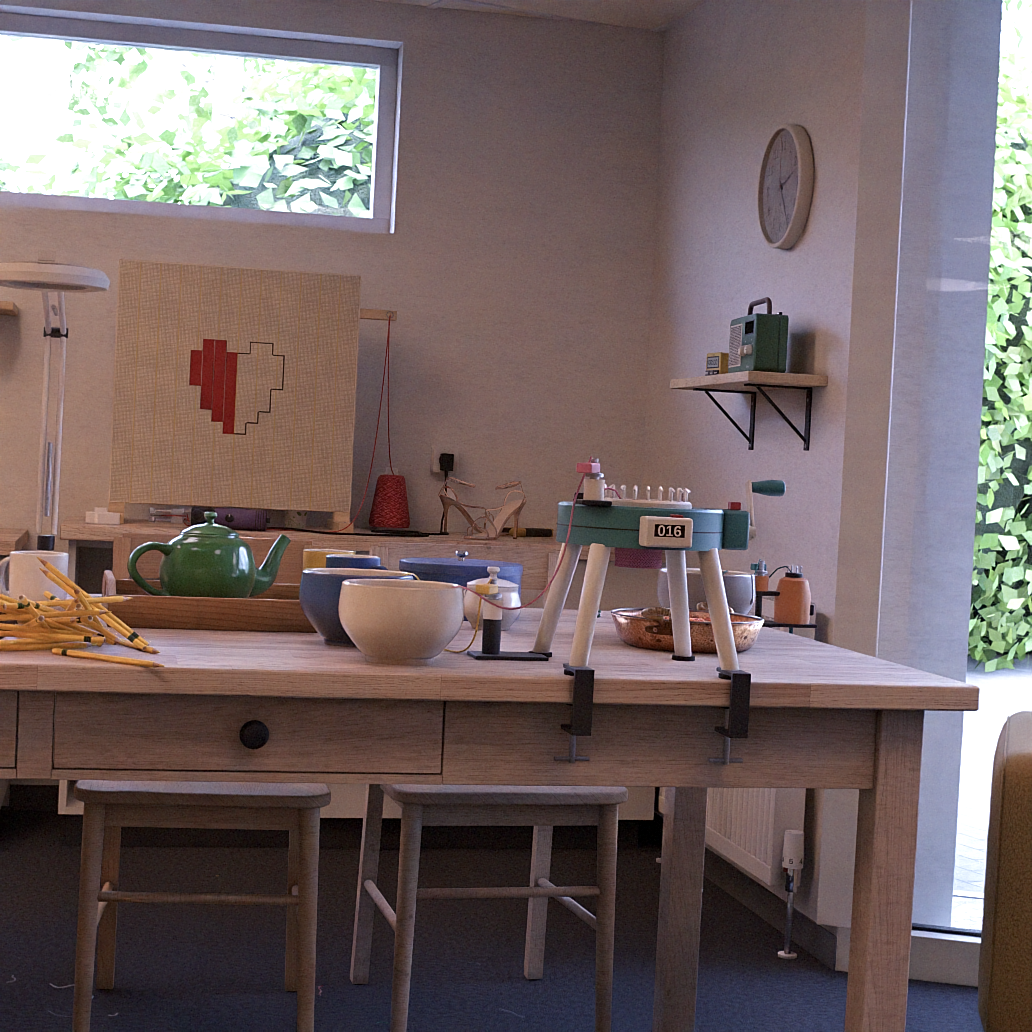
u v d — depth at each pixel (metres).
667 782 2.273
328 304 4.757
